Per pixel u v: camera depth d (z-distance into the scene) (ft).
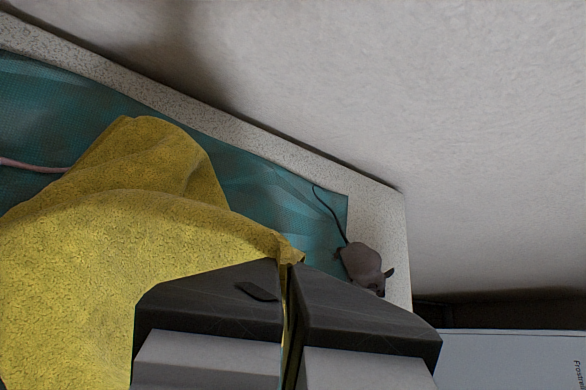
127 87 0.780
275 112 1.013
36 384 0.505
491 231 2.113
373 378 0.194
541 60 0.792
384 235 1.297
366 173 1.384
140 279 0.488
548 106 0.950
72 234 0.513
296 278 0.321
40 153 0.632
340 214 1.146
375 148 1.195
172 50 0.793
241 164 0.929
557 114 0.983
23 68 0.645
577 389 3.374
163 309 0.200
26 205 0.562
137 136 0.712
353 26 0.719
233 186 0.895
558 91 0.891
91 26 0.733
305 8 0.681
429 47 0.766
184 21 0.717
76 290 0.523
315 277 0.334
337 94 0.929
